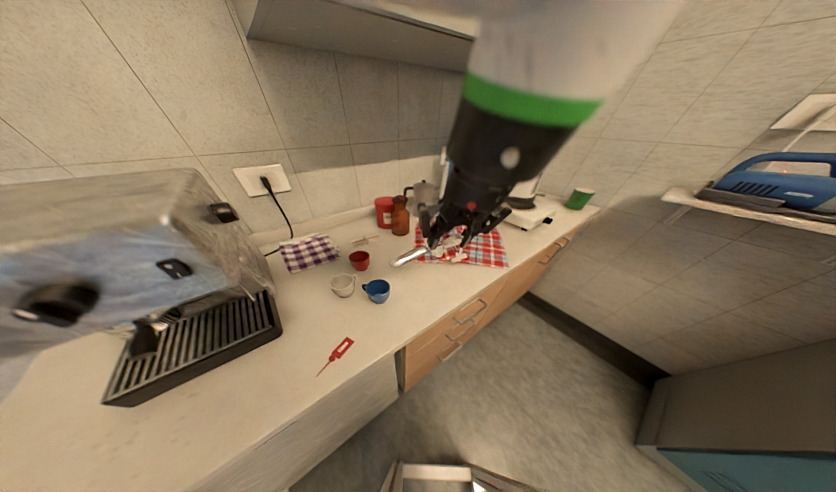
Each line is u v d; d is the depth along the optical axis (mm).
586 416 938
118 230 180
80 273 181
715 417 703
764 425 587
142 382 276
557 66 100
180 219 206
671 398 901
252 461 363
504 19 97
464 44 411
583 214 857
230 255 290
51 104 319
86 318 203
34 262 162
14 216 188
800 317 655
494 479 523
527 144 137
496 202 205
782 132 555
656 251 854
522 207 747
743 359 791
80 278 183
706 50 588
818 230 492
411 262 574
